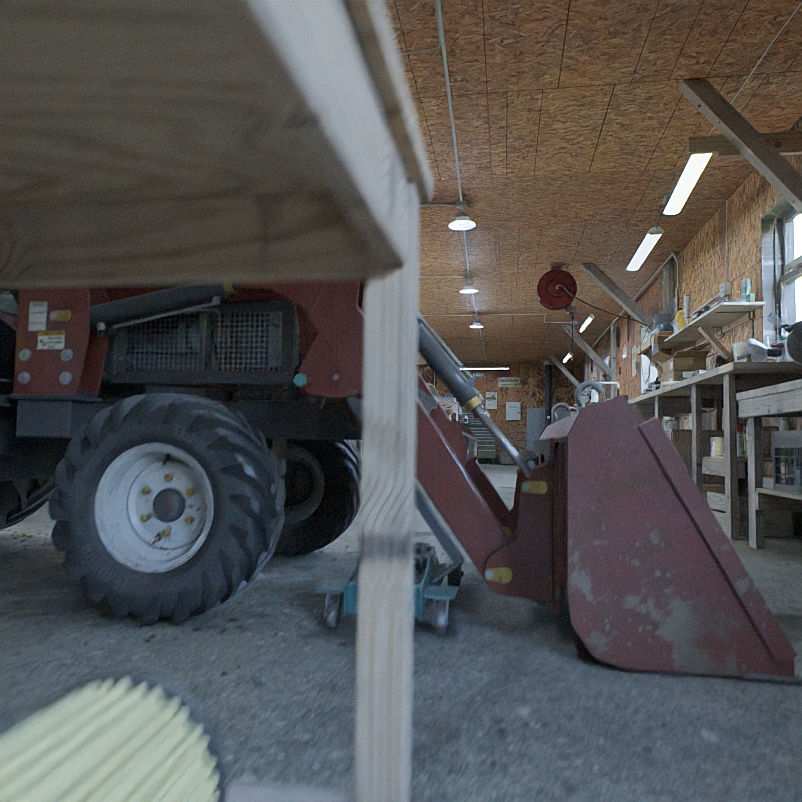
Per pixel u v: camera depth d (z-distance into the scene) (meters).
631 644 1.404
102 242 0.566
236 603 1.939
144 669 1.371
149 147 0.462
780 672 1.353
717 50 3.345
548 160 4.669
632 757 1.020
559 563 1.531
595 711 1.195
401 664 0.485
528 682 1.335
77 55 0.352
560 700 1.243
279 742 1.050
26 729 0.332
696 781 0.950
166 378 2.058
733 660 1.369
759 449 3.206
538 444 2.190
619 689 1.305
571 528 1.441
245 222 0.546
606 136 4.293
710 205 5.480
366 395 0.503
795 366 3.333
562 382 16.247
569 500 1.446
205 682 1.304
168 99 0.396
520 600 2.038
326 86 0.279
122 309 1.951
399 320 0.503
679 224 5.960
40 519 3.826
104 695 0.372
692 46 3.315
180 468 1.779
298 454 2.785
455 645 1.571
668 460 1.410
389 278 0.507
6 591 2.038
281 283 1.860
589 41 3.289
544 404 16.282
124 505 1.798
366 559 0.495
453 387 1.777
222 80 0.374
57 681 1.295
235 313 2.048
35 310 1.968
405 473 0.494
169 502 1.756
